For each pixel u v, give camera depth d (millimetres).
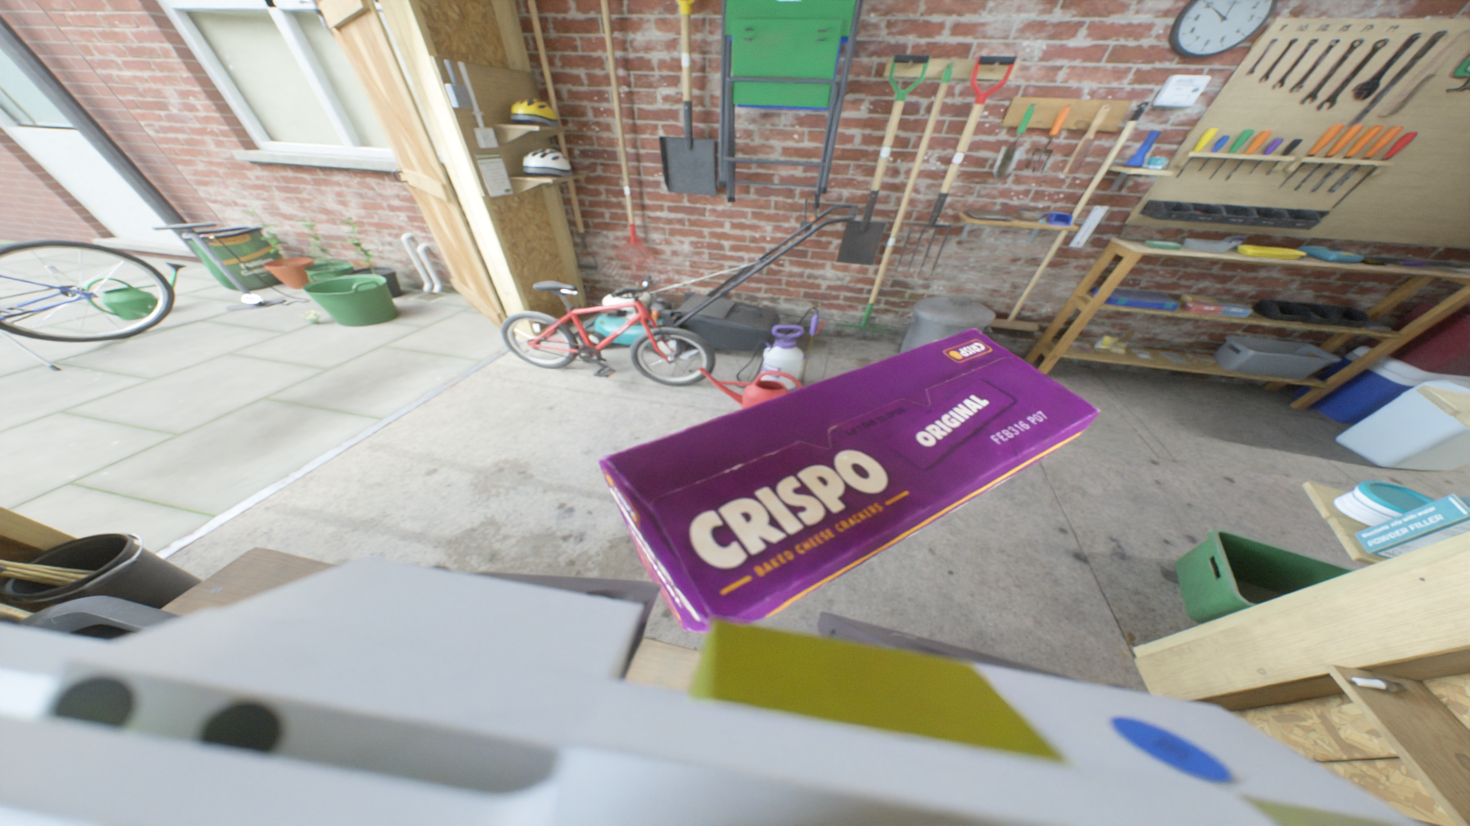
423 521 1383
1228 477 1716
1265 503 1599
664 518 107
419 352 2343
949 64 1637
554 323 2017
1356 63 1446
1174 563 1355
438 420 1835
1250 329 2167
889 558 1331
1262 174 1701
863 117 1865
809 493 118
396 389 2026
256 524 1349
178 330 2456
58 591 910
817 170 2054
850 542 110
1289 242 1872
